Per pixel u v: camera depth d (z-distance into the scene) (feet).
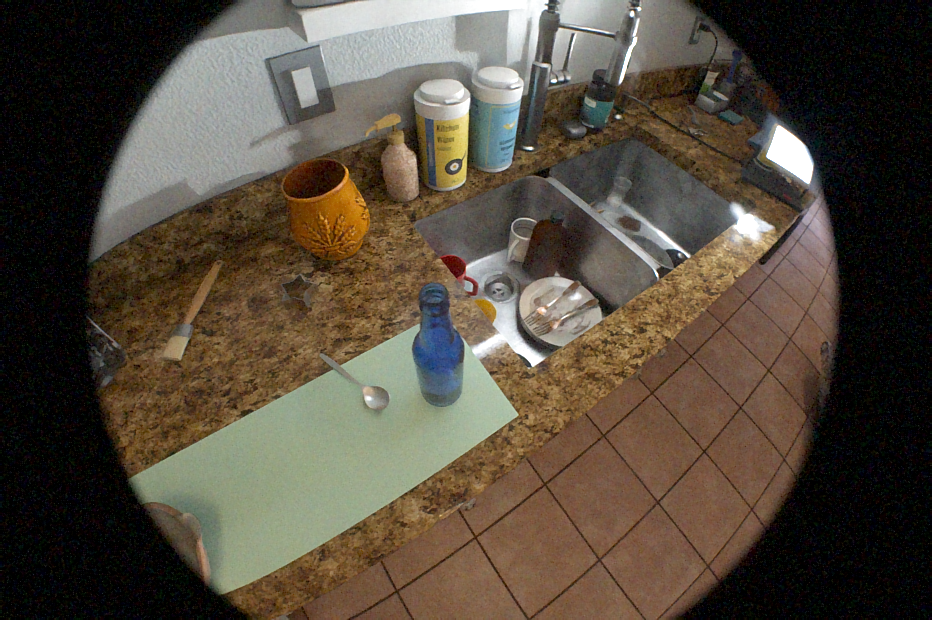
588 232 2.515
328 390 1.510
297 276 1.795
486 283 2.919
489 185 2.510
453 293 1.842
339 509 1.235
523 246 2.850
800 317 5.423
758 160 2.774
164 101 1.304
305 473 1.304
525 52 2.281
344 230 1.740
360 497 1.265
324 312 1.753
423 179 2.337
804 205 2.506
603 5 2.279
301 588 1.071
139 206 1.564
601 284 2.621
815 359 4.914
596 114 2.711
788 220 2.347
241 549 1.122
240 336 1.657
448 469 1.341
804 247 6.548
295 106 1.718
